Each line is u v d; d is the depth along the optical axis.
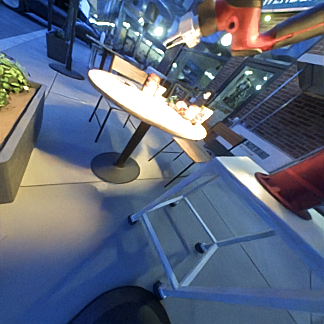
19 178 0.606
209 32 0.433
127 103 0.436
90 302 0.481
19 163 0.545
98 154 1.075
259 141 1.744
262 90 2.416
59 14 4.817
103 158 1.055
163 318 0.521
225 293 0.365
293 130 2.018
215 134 3.047
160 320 0.508
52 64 2.021
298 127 1.979
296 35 0.383
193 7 4.191
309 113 1.907
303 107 1.962
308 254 0.252
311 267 0.249
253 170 0.503
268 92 2.332
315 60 1.366
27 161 0.716
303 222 0.331
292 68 2.113
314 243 0.266
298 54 3.278
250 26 0.391
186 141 1.246
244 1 0.345
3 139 0.458
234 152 1.979
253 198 0.318
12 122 0.529
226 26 0.409
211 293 0.394
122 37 15.696
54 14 4.775
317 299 0.243
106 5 20.169
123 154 0.951
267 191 0.379
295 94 2.048
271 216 0.293
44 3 4.514
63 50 2.290
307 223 0.341
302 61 1.446
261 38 0.417
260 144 1.731
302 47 3.198
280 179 0.393
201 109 0.700
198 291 0.429
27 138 0.597
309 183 0.340
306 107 1.938
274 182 0.401
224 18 0.387
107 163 1.030
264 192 0.360
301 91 1.998
